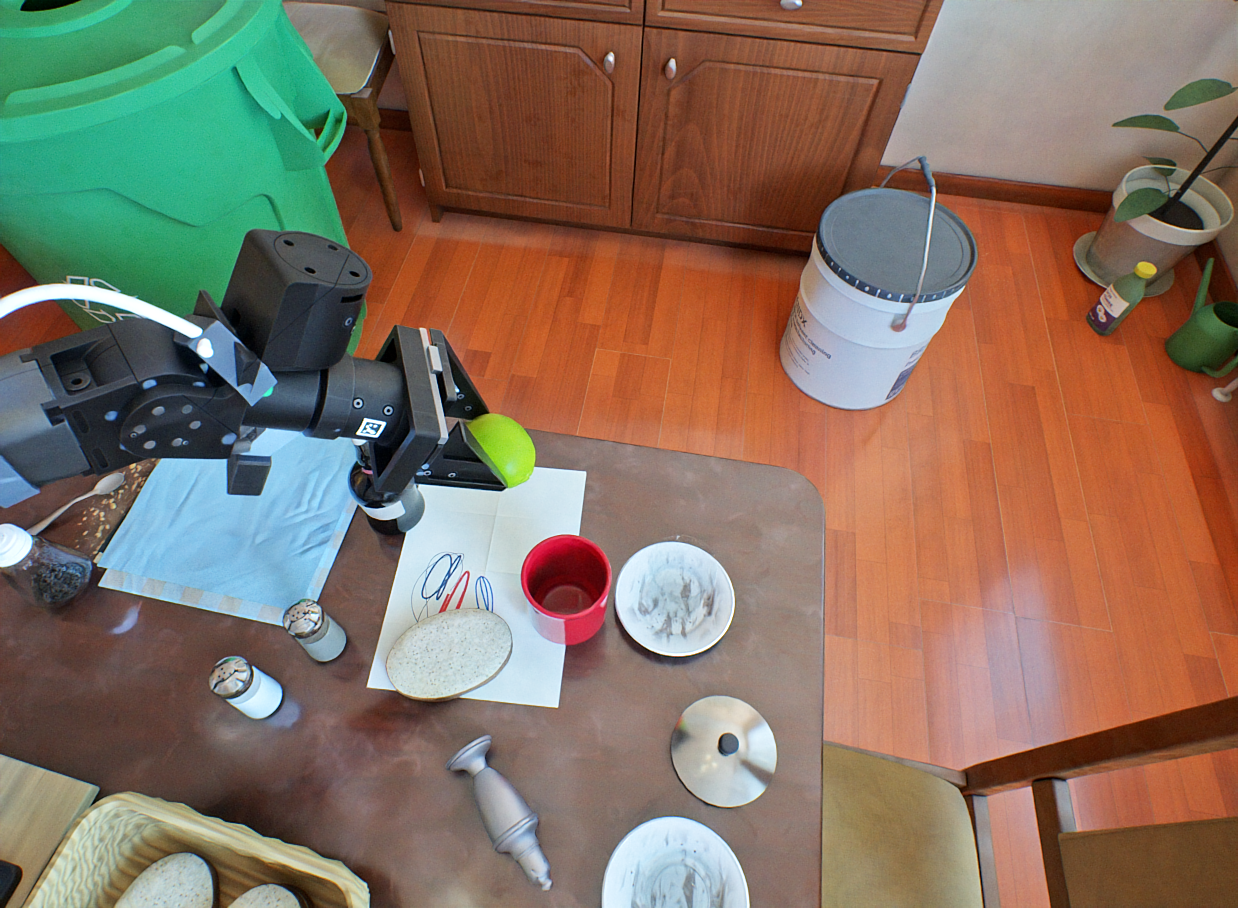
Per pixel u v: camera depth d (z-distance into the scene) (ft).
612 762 2.145
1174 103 5.323
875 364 5.402
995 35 6.099
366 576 2.457
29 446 1.190
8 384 1.196
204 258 4.405
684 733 2.154
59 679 2.262
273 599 2.395
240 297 1.406
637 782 2.116
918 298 4.817
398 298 6.527
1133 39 5.947
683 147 5.846
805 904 1.953
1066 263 6.838
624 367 6.115
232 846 1.927
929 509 5.406
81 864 1.860
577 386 6.004
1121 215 5.927
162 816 1.855
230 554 2.480
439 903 1.949
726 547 2.524
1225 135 5.664
